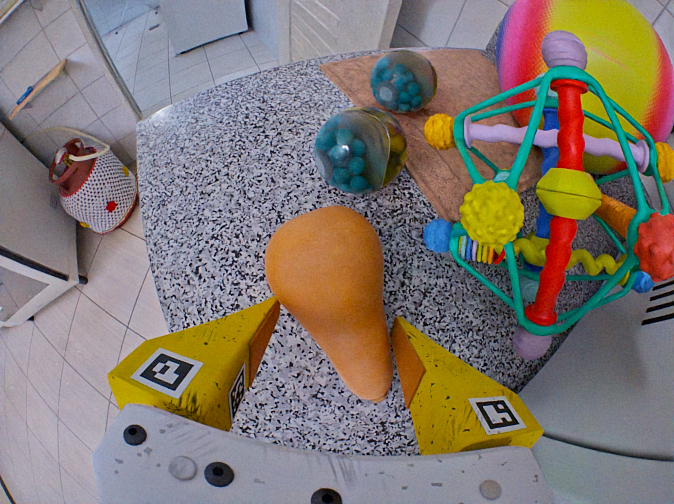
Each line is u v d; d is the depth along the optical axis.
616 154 0.088
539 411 0.113
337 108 0.232
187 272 0.167
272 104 0.226
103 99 0.727
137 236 1.038
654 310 0.089
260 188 0.195
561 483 0.052
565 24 0.099
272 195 0.194
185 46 1.473
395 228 0.196
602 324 0.137
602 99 0.060
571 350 0.145
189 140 0.203
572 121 0.078
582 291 0.201
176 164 0.194
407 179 0.213
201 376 0.065
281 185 0.197
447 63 0.286
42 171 0.643
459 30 0.375
